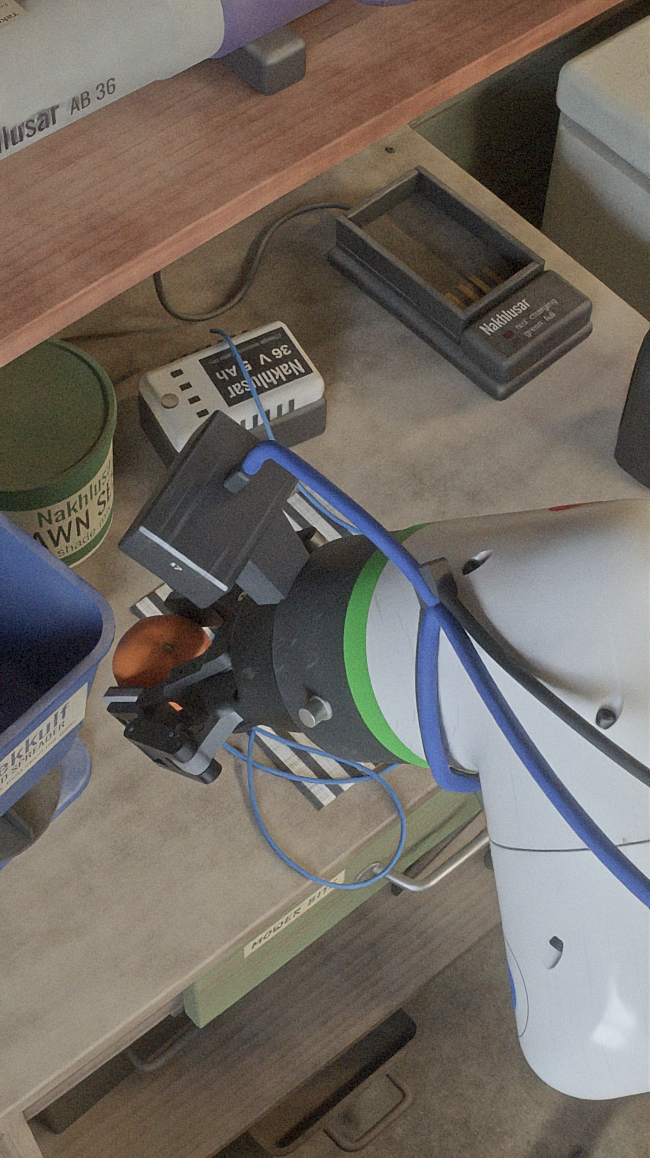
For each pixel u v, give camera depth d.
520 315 1.424
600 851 0.603
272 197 1.019
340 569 0.775
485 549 0.705
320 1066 1.777
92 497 1.300
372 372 1.455
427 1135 1.929
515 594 0.677
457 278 1.470
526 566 0.678
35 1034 1.167
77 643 1.127
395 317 1.473
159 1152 1.726
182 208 0.993
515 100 1.756
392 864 1.243
